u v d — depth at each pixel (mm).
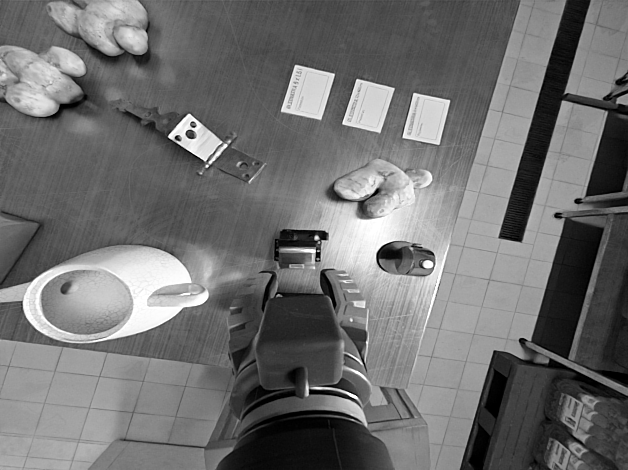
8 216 241
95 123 258
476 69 294
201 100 267
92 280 243
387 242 285
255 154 272
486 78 295
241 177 265
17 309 251
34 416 983
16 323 251
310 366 52
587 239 1195
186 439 1034
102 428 1005
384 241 285
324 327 56
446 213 291
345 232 281
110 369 1007
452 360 1136
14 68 217
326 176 279
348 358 72
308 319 59
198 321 267
